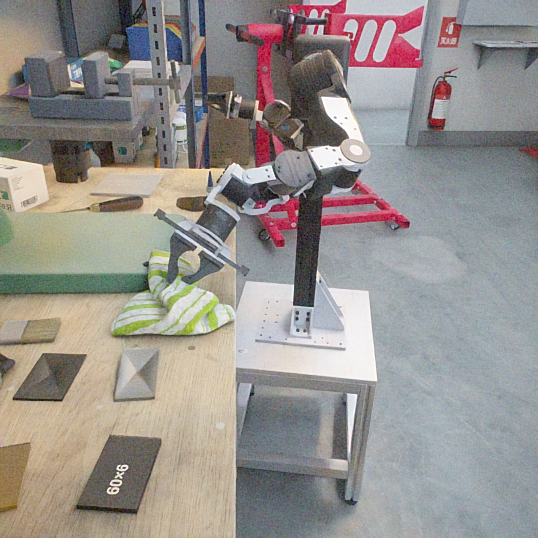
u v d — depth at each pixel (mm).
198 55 2662
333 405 1914
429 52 4624
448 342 2277
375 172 4311
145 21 2646
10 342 753
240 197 846
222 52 4532
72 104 809
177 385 690
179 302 771
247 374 1366
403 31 2528
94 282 872
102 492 541
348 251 3021
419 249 3071
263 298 1653
